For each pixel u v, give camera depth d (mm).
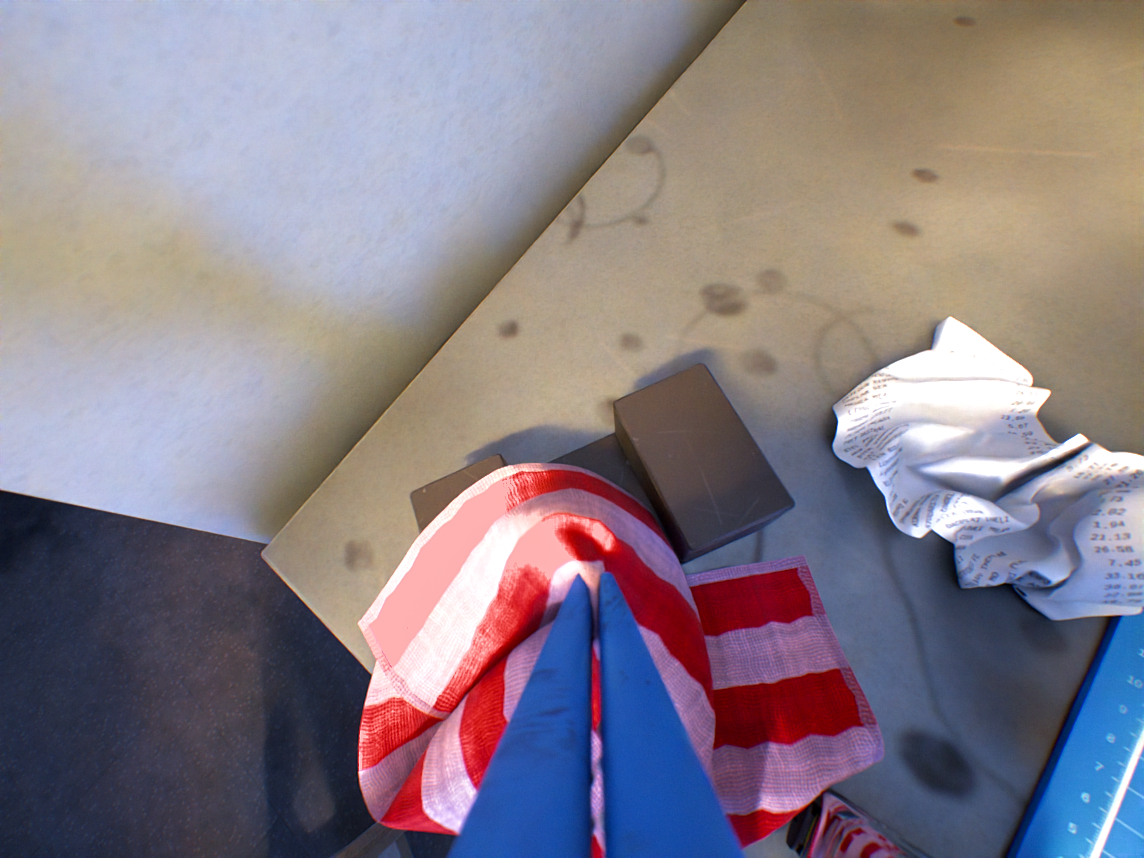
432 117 185
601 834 137
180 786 996
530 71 212
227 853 935
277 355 186
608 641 99
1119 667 146
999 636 157
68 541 1274
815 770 141
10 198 109
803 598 169
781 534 180
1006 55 248
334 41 144
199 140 131
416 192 197
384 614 157
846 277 216
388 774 146
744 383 205
